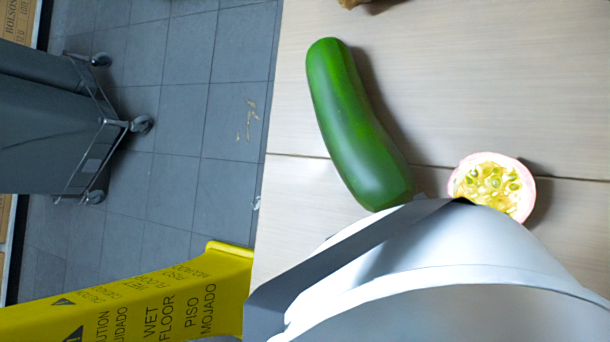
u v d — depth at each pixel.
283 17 0.384
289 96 0.374
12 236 2.309
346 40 0.347
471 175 0.261
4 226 2.296
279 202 0.372
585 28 0.255
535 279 0.058
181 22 1.779
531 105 0.269
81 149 1.699
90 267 2.020
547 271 0.076
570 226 0.253
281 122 0.377
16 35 2.251
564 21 0.261
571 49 0.258
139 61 1.921
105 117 1.725
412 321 0.051
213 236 1.592
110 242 1.946
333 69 0.306
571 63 0.258
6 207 2.291
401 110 0.316
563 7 0.262
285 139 0.374
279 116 0.379
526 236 0.092
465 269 0.059
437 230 0.091
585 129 0.252
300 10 0.374
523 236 0.091
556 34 0.263
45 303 0.962
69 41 2.279
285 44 0.381
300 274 0.076
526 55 0.272
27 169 1.608
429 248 0.085
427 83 0.307
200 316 1.232
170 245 1.720
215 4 1.674
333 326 0.056
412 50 0.315
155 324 1.112
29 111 1.450
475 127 0.287
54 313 0.912
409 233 0.093
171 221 1.726
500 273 0.058
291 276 0.076
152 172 1.814
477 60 0.289
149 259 1.786
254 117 1.521
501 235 0.088
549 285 0.057
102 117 1.658
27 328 0.859
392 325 0.052
